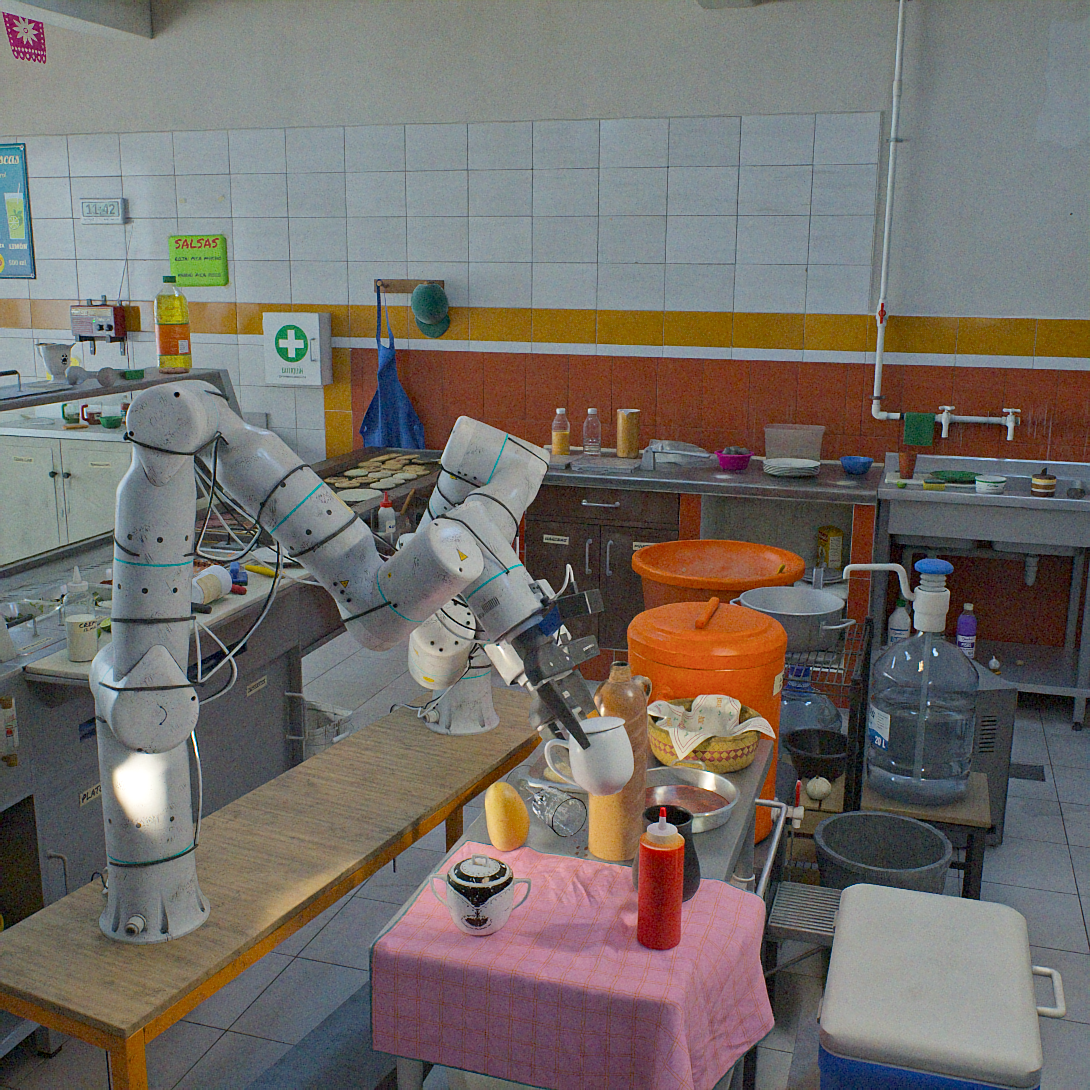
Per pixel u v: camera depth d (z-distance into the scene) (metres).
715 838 1.934
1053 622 5.210
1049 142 4.831
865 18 4.936
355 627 1.728
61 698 2.611
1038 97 4.809
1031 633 5.247
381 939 1.632
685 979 1.549
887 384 5.207
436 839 3.794
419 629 1.895
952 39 4.857
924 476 4.954
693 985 1.563
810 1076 1.986
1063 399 5.010
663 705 2.289
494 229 5.582
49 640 2.715
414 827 2.175
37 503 6.179
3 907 2.703
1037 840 3.816
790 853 3.041
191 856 1.819
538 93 5.397
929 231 5.035
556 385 5.651
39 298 6.402
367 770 2.382
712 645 2.440
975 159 4.925
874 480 4.923
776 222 5.202
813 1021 2.131
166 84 5.929
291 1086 2.271
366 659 5.503
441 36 5.473
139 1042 1.601
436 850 3.723
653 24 5.188
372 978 1.624
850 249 5.136
